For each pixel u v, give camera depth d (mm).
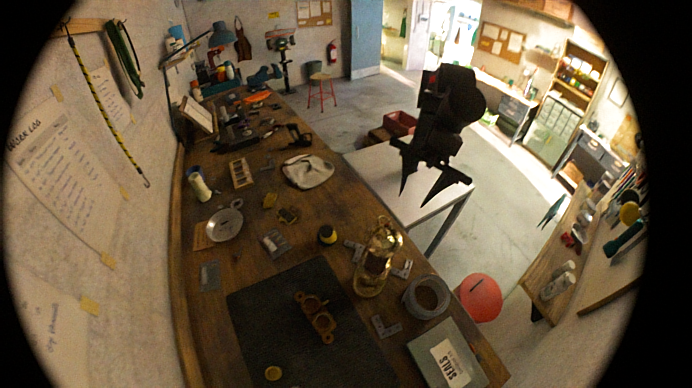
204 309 502
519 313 744
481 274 1015
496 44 2251
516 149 2446
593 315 245
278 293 530
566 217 624
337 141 2559
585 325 251
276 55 3444
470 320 442
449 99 261
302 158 876
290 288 538
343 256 596
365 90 3721
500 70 2456
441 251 1541
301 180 797
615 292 199
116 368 190
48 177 173
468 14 3811
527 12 1483
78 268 206
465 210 1782
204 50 2792
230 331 466
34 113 134
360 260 447
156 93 791
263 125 1114
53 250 162
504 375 329
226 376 392
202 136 1093
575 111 1596
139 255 406
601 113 1227
